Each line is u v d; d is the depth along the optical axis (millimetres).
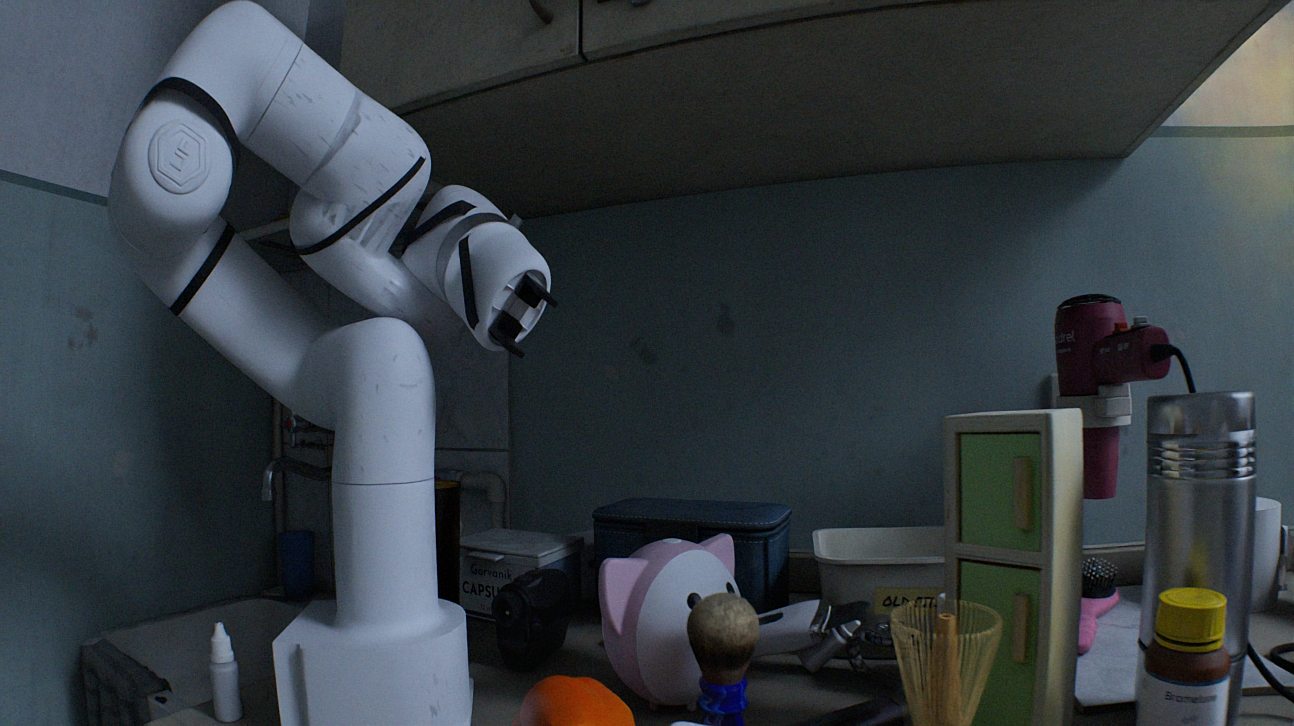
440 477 924
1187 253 617
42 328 661
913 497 730
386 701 382
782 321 797
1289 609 444
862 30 450
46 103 648
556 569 623
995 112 572
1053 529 321
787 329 794
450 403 961
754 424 804
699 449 828
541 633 552
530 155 693
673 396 844
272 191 1102
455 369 961
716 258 832
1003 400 698
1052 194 684
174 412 889
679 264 849
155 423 852
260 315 455
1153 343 439
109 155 762
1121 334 497
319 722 368
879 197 760
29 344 640
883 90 545
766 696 483
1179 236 622
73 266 710
